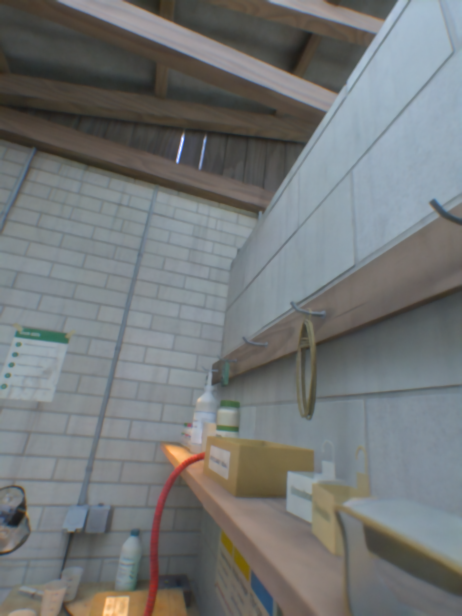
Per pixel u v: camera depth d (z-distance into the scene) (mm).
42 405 1244
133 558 1068
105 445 1268
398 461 416
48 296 1387
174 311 1550
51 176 1578
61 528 1053
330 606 183
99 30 1074
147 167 1689
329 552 265
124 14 1083
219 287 1673
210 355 1536
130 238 1602
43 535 1117
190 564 1226
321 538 290
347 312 510
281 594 215
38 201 1514
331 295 568
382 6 1747
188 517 1276
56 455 1205
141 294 1525
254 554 266
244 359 994
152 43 1096
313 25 1537
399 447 419
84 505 1170
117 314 1455
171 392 1417
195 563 1232
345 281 533
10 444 1173
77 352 1348
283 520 344
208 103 2095
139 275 1552
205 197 1824
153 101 1859
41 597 955
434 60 503
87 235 1536
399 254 421
